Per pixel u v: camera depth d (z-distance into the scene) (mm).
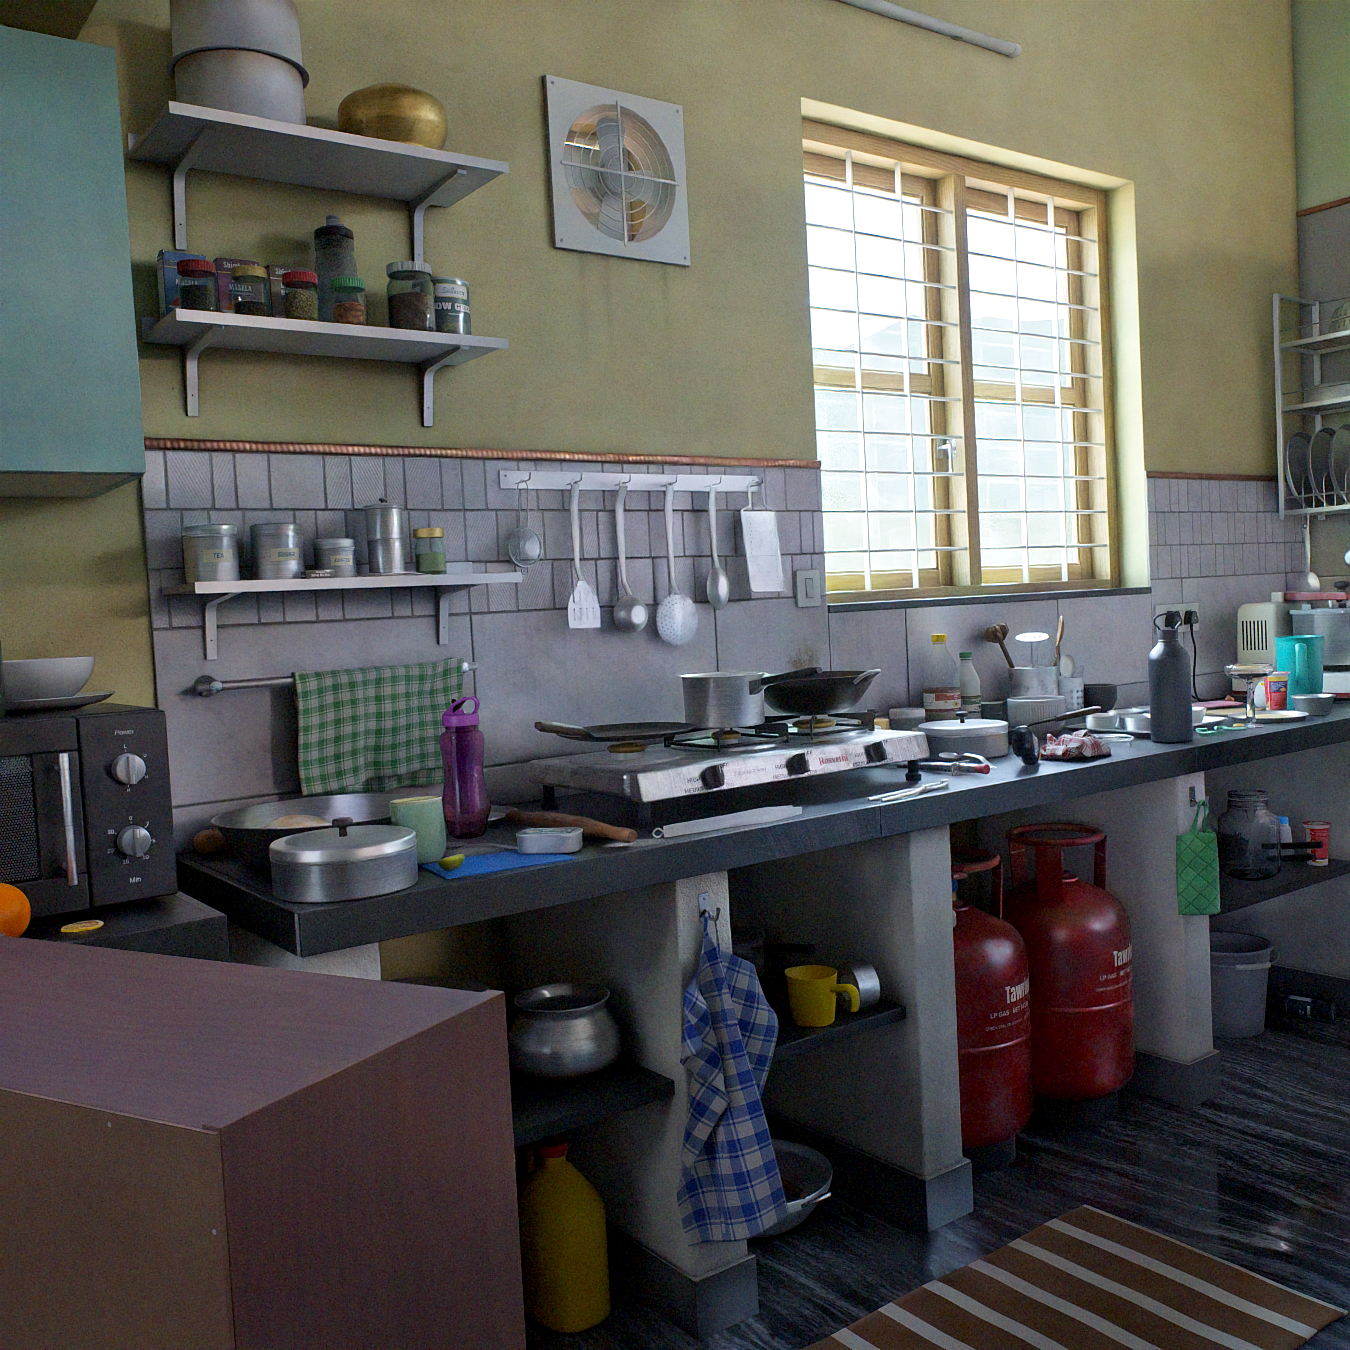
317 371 2323
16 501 2036
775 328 2961
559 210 2605
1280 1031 3381
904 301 3352
